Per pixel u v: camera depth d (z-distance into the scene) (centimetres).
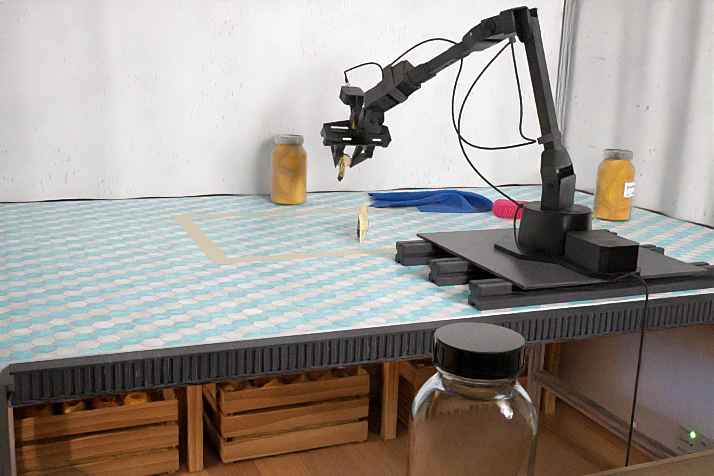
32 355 108.7
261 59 219.0
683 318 145.7
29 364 106.5
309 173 233.0
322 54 227.2
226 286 142.1
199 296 136.1
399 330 124.6
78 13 201.6
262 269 153.4
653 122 223.9
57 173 208.2
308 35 224.0
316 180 234.5
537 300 137.9
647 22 223.0
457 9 238.6
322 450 258.7
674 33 215.9
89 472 230.8
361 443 264.2
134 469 235.8
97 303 130.5
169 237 174.9
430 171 246.9
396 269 157.1
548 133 151.4
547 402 289.9
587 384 284.7
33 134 202.9
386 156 239.6
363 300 137.4
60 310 126.6
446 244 158.2
